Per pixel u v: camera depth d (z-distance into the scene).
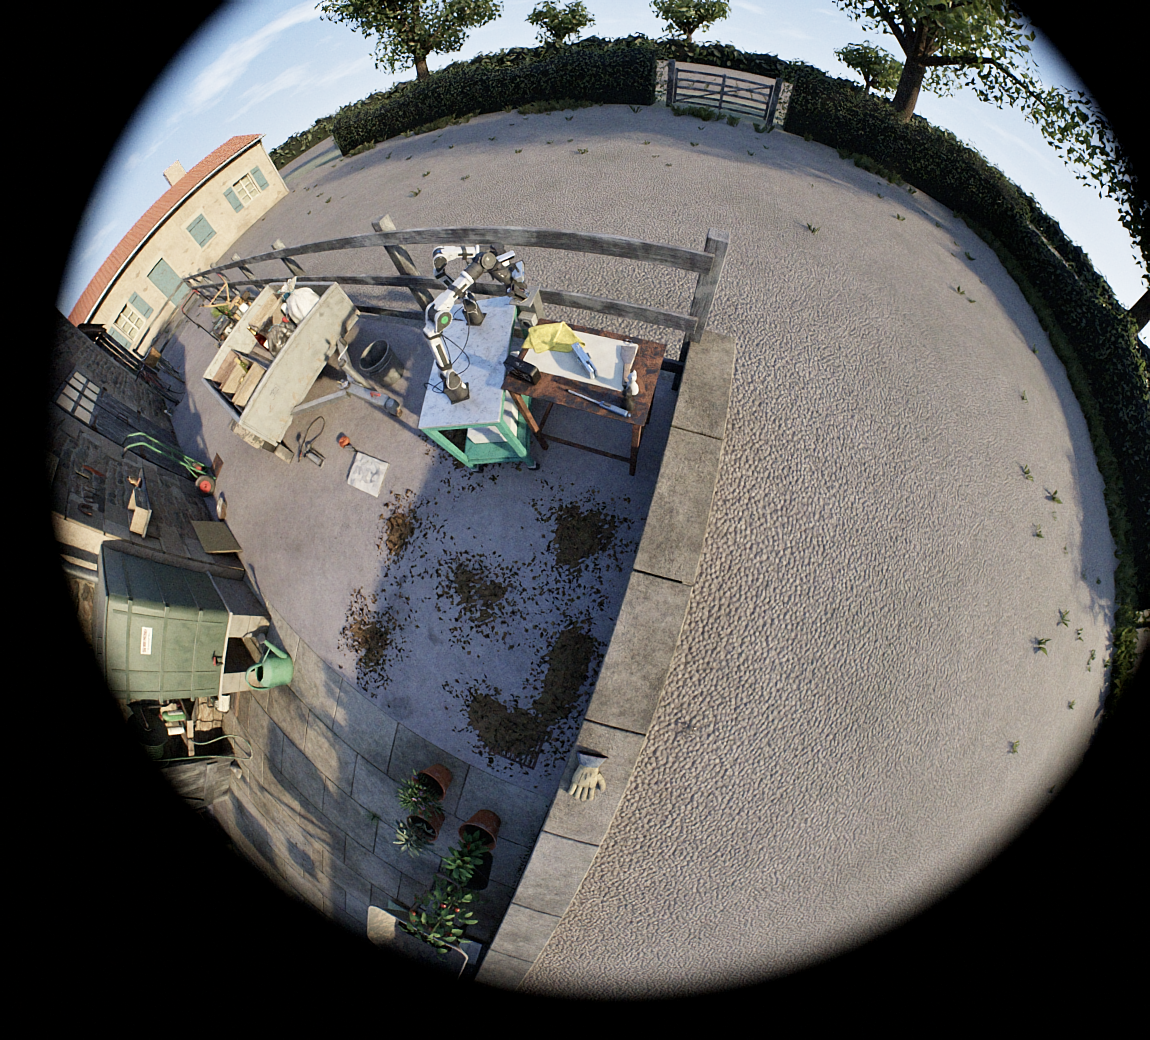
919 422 1.905
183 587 0.633
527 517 1.665
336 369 2.188
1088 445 1.637
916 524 1.553
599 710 0.856
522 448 1.505
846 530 1.585
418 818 0.673
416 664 1.253
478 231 1.237
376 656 1.240
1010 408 1.967
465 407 1.222
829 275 2.675
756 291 2.488
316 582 1.396
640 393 1.194
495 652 1.328
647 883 0.600
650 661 0.942
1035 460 1.659
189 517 1.128
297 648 1.160
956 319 2.558
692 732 1.133
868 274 2.760
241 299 1.930
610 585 1.505
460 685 1.225
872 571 1.454
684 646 1.359
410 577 1.483
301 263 3.339
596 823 0.609
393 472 1.771
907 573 1.415
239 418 1.065
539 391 1.203
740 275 2.584
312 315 1.446
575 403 1.177
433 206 3.531
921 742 0.830
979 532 1.451
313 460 1.739
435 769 0.901
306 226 4.240
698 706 1.203
